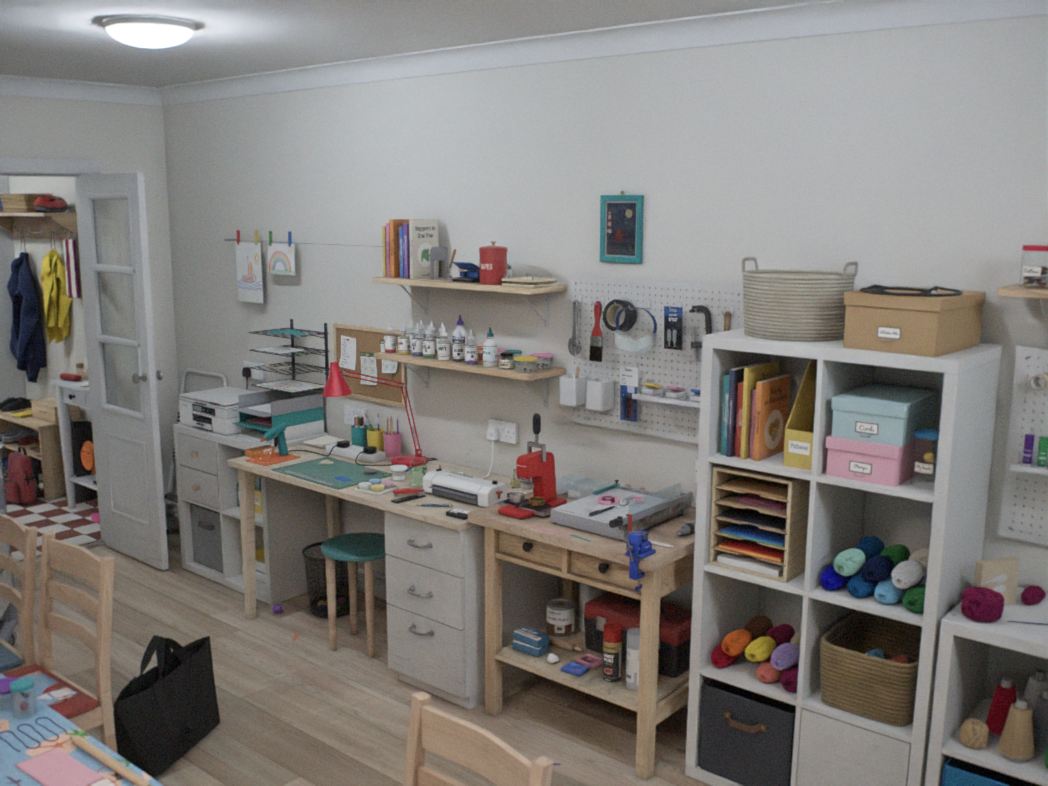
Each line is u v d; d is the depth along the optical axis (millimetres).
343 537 4360
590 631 3722
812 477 2930
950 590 2820
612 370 3800
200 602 4808
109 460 5398
